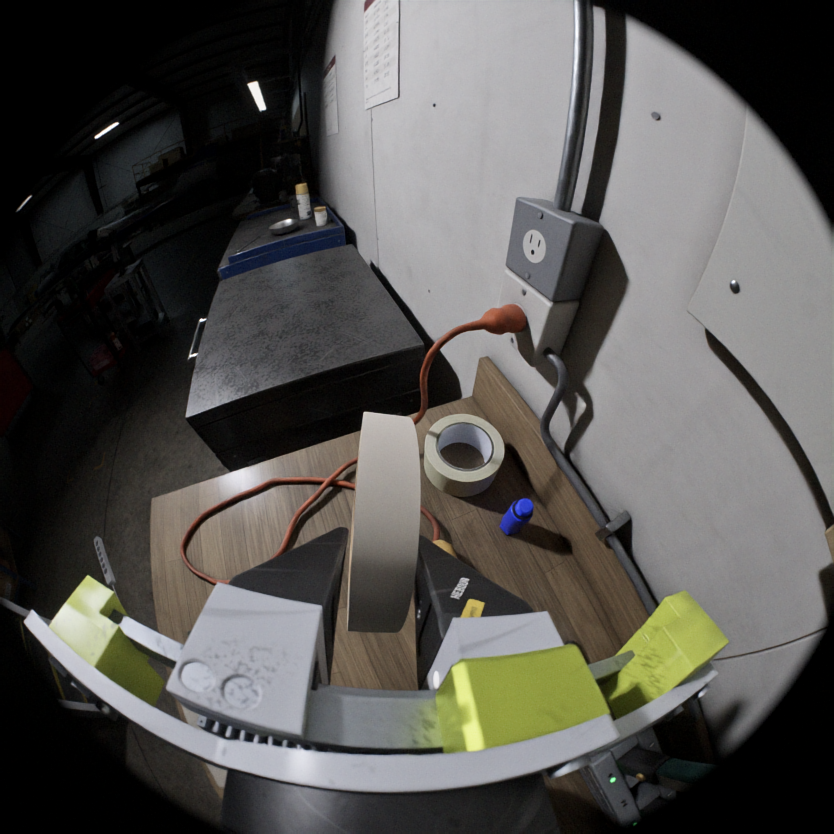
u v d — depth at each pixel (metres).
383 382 0.630
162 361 2.062
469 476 0.398
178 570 0.334
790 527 0.092
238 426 0.550
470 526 0.406
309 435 0.660
